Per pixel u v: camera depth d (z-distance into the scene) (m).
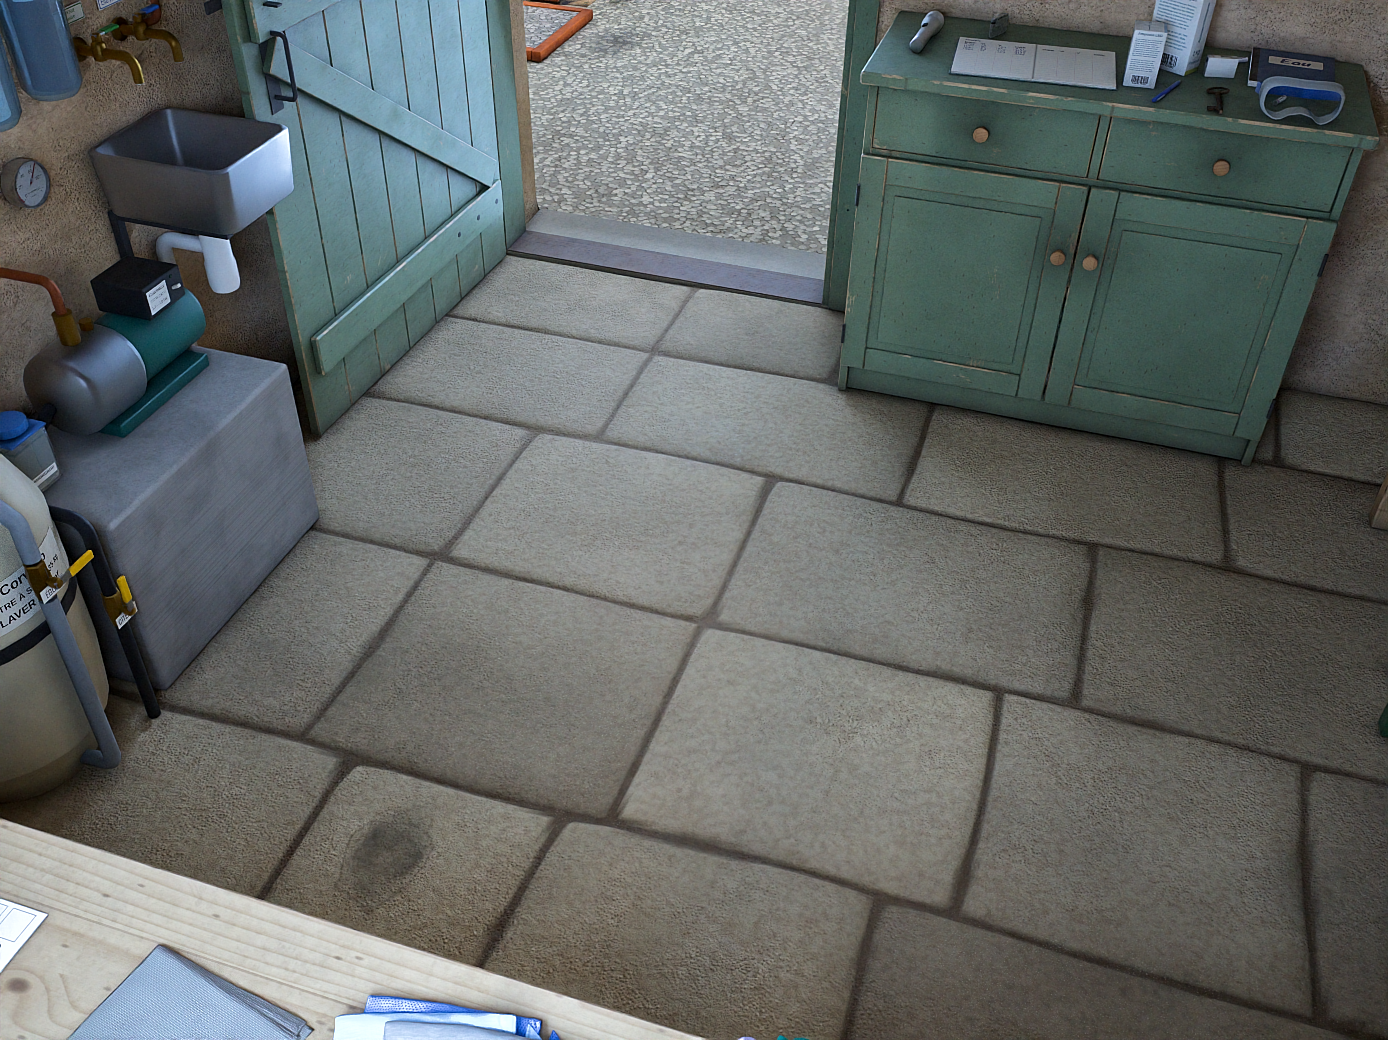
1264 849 2.185
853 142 3.271
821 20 5.509
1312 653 2.556
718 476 2.975
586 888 2.102
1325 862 2.166
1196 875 2.142
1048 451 3.076
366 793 2.244
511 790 2.256
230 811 2.209
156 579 2.316
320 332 2.938
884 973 1.991
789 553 2.767
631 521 2.840
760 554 2.762
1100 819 2.228
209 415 2.428
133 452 2.333
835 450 3.063
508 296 3.612
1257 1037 1.918
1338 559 2.781
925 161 2.830
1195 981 1.993
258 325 3.095
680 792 2.258
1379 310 3.144
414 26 3.035
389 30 2.941
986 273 2.930
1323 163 2.578
